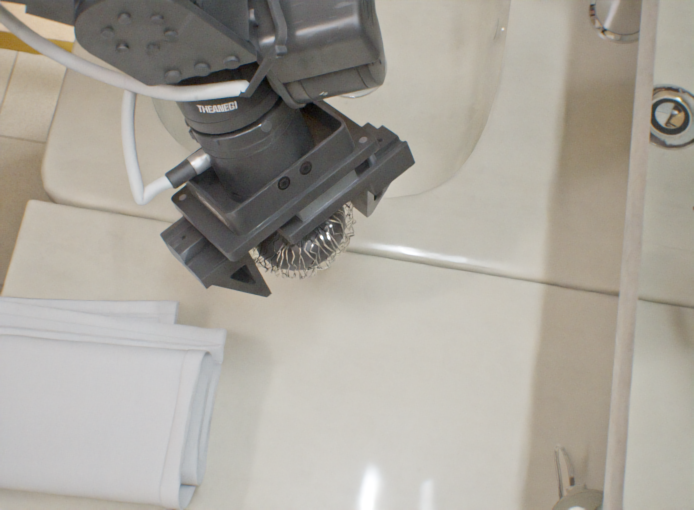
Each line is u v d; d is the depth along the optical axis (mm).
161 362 762
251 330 851
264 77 616
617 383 567
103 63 928
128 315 815
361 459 818
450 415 832
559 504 744
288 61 576
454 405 835
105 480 745
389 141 690
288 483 811
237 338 848
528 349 852
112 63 558
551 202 896
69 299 825
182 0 521
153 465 742
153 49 547
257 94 616
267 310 857
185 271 866
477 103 1028
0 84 1826
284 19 559
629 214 602
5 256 1721
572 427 832
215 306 856
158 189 660
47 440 762
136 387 762
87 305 819
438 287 867
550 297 867
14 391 779
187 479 751
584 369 848
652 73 627
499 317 860
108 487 745
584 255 881
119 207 884
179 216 882
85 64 618
